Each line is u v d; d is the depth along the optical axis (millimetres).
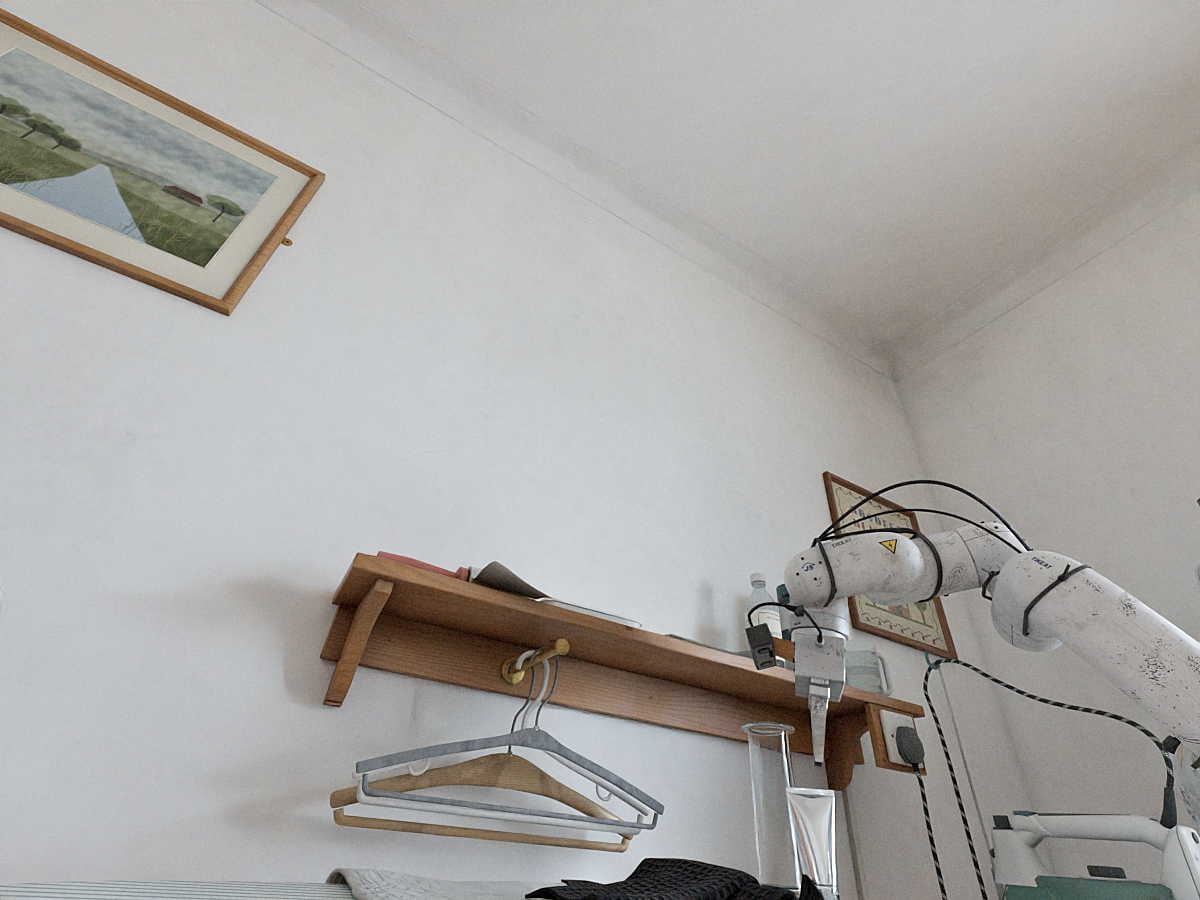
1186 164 1566
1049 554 591
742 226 1837
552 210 1577
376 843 695
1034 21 1346
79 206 884
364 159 1282
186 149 1039
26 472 695
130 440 770
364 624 733
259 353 926
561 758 753
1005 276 1908
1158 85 1433
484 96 1567
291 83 1280
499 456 1074
